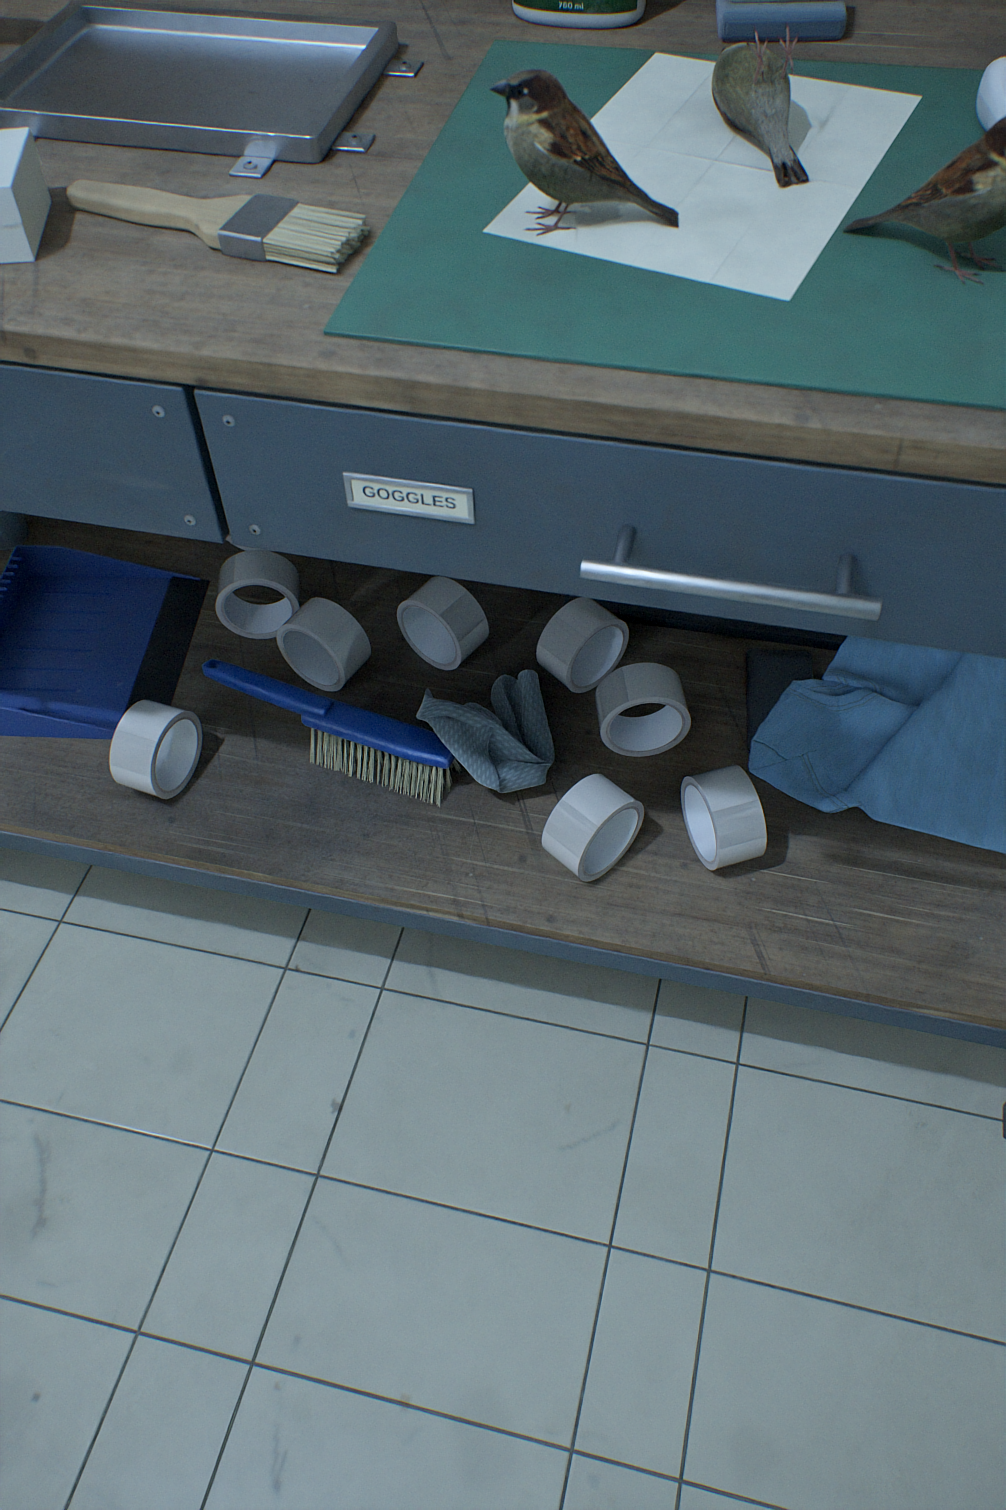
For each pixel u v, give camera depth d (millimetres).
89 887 1533
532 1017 1402
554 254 818
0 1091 1368
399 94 984
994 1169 1277
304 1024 1406
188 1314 1215
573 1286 1219
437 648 1444
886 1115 1317
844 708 1362
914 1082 1339
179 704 1415
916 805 1287
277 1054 1384
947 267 787
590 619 1345
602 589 834
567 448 755
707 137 911
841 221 831
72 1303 1226
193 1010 1422
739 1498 1103
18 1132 1338
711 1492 1107
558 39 1038
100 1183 1300
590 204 856
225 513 868
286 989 1435
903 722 1345
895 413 705
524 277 801
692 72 980
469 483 794
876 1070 1349
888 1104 1324
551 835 1203
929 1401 1146
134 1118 1343
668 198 858
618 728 1347
